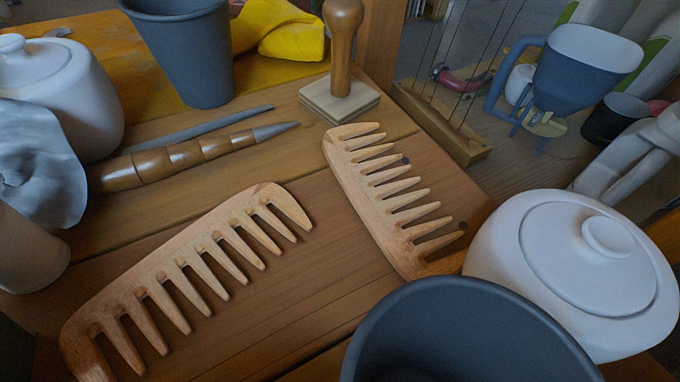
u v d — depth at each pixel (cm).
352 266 23.4
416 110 75.7
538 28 229.4
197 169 28.4
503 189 65.6
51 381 18.5
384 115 33.7
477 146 67.5
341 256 23.8
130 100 33.9
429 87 85.9
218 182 27.6
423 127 75.7
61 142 21.6
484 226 18.1
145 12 28.7
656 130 44.2
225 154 29.6
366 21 62.0
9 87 21.8
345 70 30.4
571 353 11.1
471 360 15.7
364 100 32.5
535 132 71.1
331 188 27.7
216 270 22.9
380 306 11.6
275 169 28.7
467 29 225.0
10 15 213.9
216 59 28.9
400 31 66.9
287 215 25.4
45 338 19.9
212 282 21.5
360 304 21.8
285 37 37.1
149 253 23.5
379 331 12.6
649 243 16.1
